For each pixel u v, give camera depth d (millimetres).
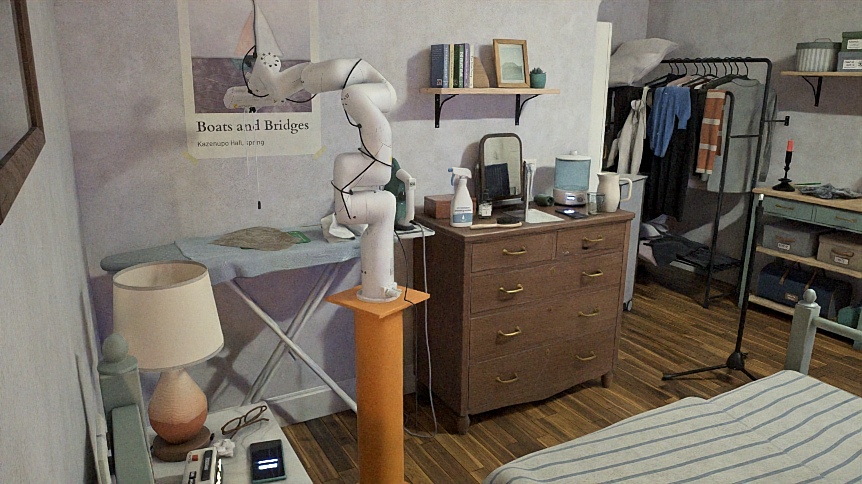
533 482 1297
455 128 2668
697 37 4458
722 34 4278
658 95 4059
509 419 2650
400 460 1902
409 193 2284
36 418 438
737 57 3897
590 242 2614
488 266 2368
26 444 380
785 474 1339
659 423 1550
